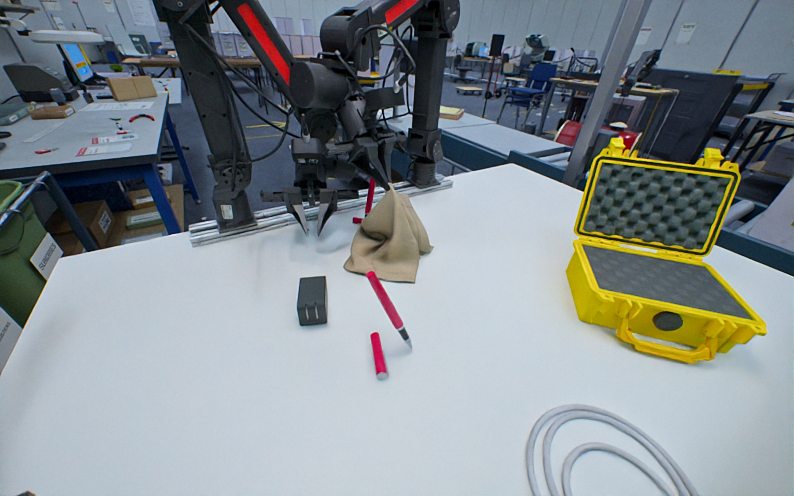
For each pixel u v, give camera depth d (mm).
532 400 353
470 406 344
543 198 825
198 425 315
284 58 477
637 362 402
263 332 416
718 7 5102
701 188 480
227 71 10177
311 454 297
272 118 4896
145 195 2097
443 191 834
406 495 274
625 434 326
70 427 308
